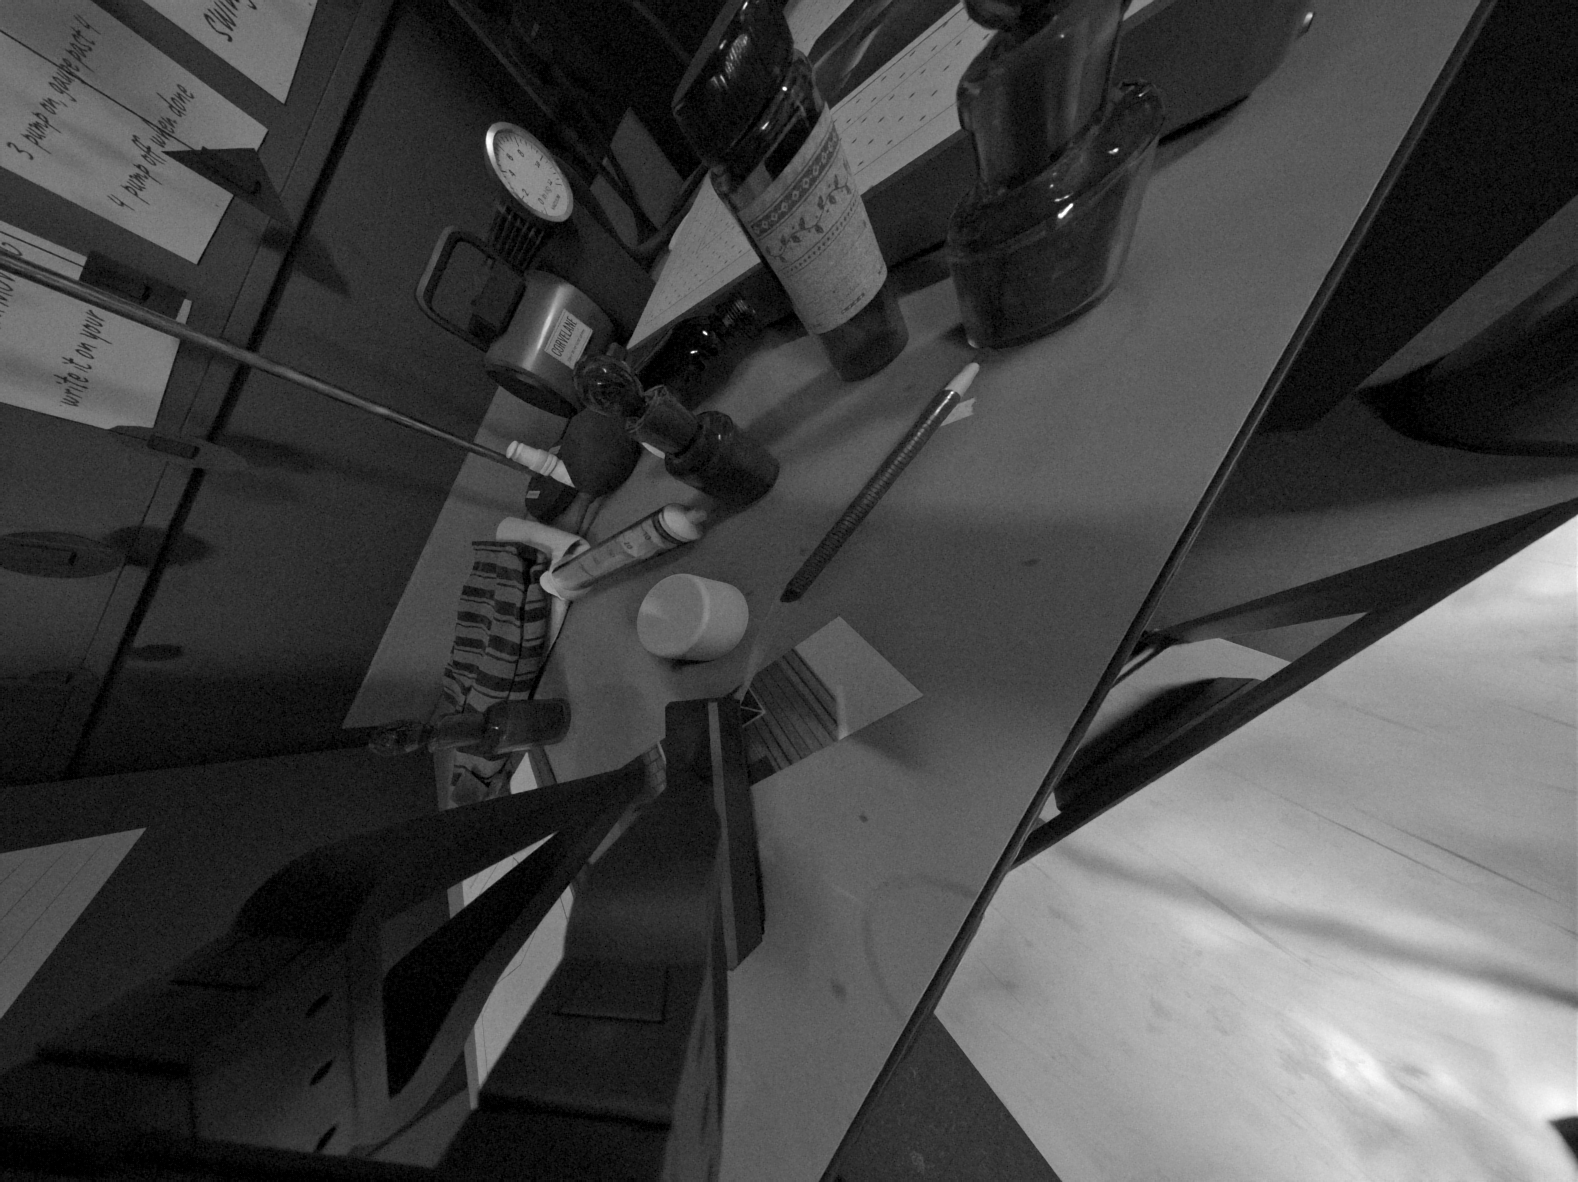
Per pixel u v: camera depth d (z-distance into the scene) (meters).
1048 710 0.084
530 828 0.074
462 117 0.327
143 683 0.324
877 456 0.136
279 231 0.284
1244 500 0.649
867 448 0.140
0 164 0.218
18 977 0.199
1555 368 0.408
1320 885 0.144
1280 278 0.080
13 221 0.226
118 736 0.325
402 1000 0.060
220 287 0.279
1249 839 0.157
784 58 0.074
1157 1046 0.157
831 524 0.141
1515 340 0.427
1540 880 0.120
